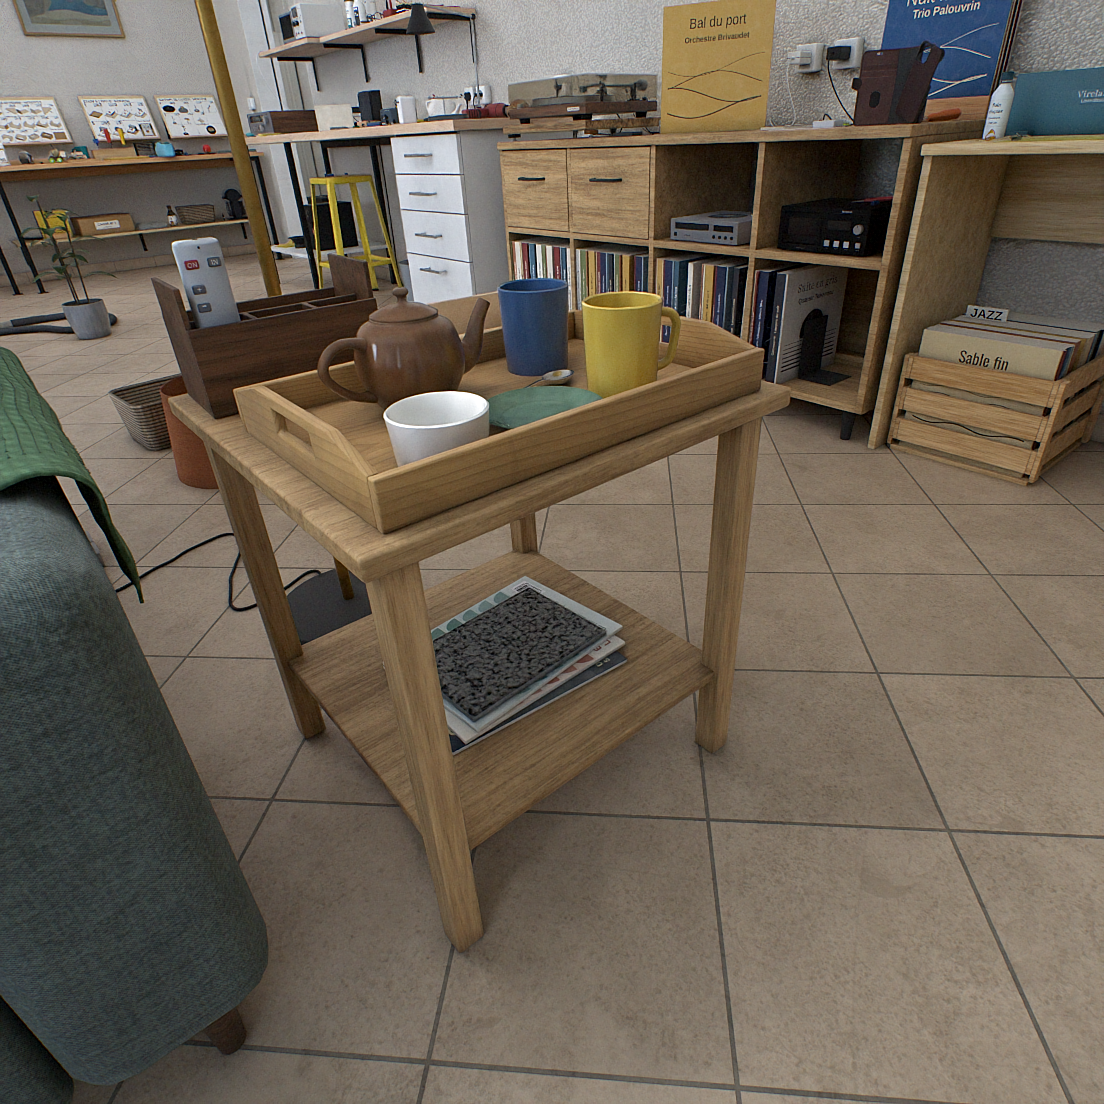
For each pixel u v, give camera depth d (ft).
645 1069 2.273
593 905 2.763
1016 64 5.824
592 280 8.289
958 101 5.885
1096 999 2.389
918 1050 2.283
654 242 7.352
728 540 2.790
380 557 1.645
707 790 3.214
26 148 16.585
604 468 2.032
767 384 2.552
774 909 2.714
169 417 6.195
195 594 4.839
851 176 7.010
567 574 3.902
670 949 2.601
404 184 9.966
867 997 2.428
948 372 5.780
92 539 5.345
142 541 5.538
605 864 2.914
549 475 1.963
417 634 1.894
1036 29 5.648
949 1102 2.160
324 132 11.074
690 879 2.838
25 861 1.456
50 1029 1.678
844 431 6.578
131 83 17.367
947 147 5.041
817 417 7.154
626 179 7.327
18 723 1.348
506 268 9.845
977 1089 2.185
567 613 3.440
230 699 3.897
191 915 1.780
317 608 4.490
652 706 2.982
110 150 16.815
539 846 3.002
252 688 3.968
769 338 6.881
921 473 5.932
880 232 5.871
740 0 6.323
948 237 5.814
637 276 7.746
